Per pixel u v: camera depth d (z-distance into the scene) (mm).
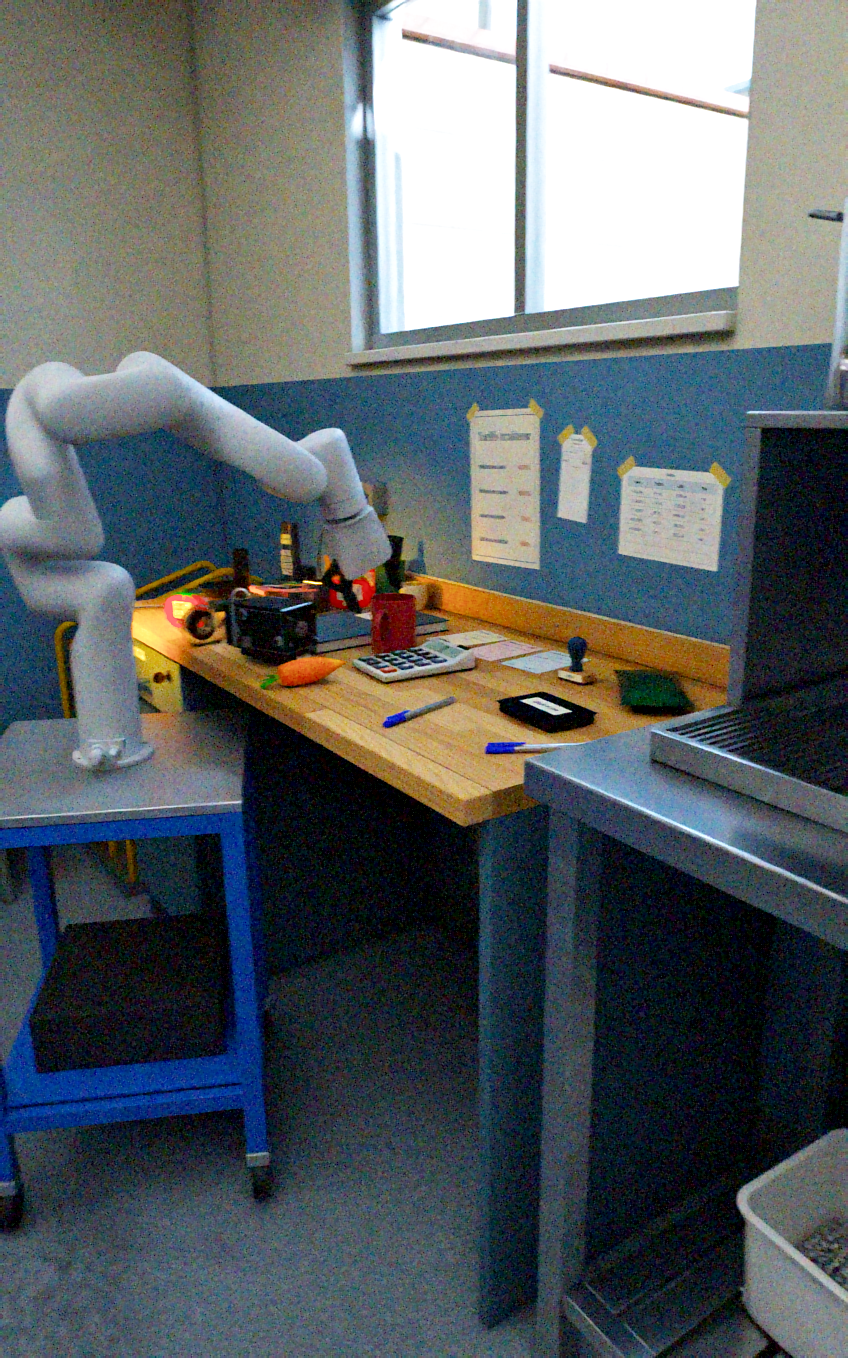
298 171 2316
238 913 1390
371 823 2206
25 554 1402
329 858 2161
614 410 1589
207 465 2979
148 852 2271
